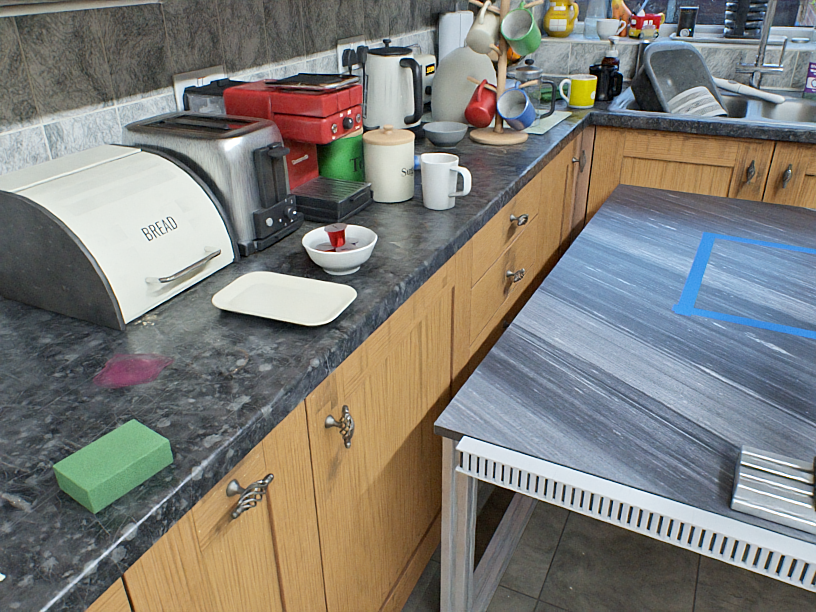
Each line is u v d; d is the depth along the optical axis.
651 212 1.792
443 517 1.093
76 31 1.105
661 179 2.057
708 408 1.026
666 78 2.291
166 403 0.739
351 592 1.111
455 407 1.037
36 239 0.877
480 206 1.296
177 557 0.678
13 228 0.889
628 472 0.903
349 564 1.081
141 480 0.625
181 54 1.318
